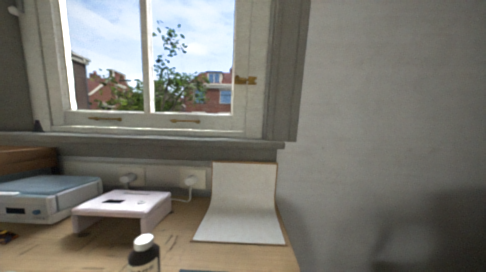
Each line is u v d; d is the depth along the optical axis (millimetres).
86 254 282
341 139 523
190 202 491
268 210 447
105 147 536
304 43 463
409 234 567
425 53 477
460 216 551
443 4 456
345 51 482
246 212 434
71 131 671
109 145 534
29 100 652
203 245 312
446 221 556
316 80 498
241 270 259
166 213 410
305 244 586
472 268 580
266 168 467
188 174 502
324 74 494
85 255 279
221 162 471
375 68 487
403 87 493
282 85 490
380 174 537
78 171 526
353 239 577
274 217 414
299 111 496
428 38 470
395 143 520
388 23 467
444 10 458
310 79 498
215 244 316
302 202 561
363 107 506
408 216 557
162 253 289
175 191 569
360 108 506
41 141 539
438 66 481
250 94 625
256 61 606
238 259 281
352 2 462
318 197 556
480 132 507
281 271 260
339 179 544
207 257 283
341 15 468
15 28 602
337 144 526
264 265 270
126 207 339
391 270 591
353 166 536
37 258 270
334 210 562
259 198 478
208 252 295
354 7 464
